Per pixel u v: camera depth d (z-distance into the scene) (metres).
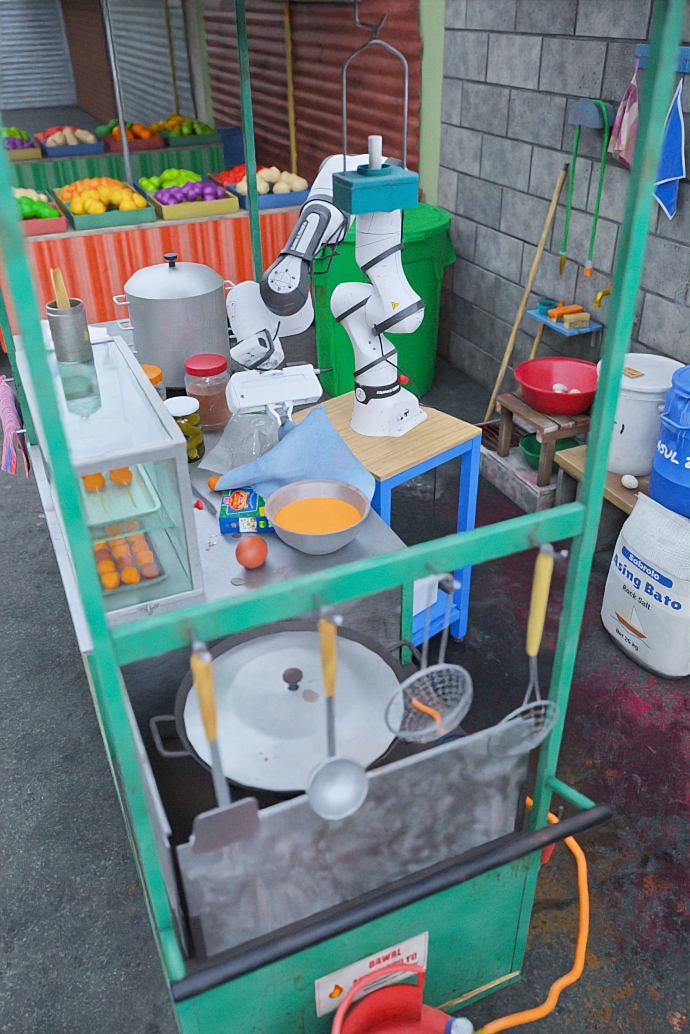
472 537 0.980
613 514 3.033
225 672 1.394
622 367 0.938
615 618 2.595
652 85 0.787
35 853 2.067
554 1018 1.714
